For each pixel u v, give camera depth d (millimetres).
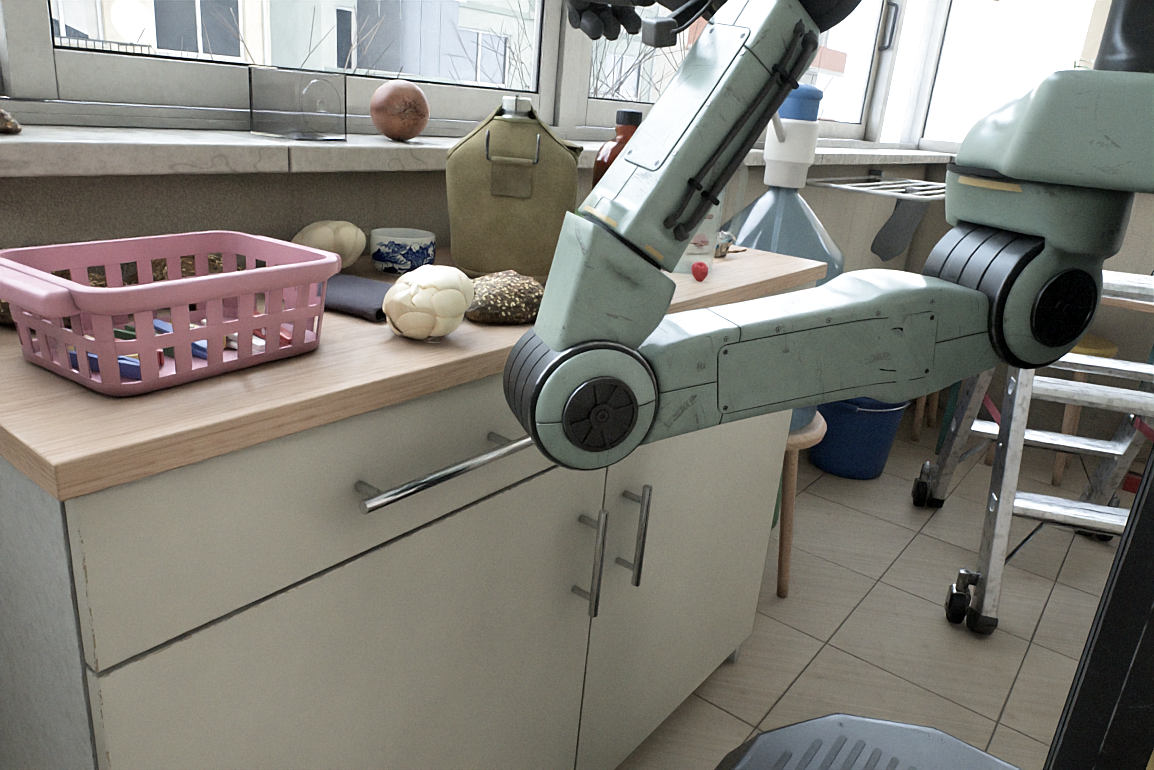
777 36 549
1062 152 604
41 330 580
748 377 636
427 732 837
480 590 845
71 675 558
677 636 1301
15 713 666
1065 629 1839
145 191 859
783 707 1515
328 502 650
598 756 1183
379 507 643
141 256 688
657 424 623
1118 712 635
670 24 573
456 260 987
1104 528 1707
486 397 771
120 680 546
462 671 857
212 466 559
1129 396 1737
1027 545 2204
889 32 2675
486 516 820
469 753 910
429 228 1188
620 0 683
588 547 999
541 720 1020
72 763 598
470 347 746
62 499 475
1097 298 688
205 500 562
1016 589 1984
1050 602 1941
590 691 1107
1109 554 2196
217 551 580
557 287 598
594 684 1111
